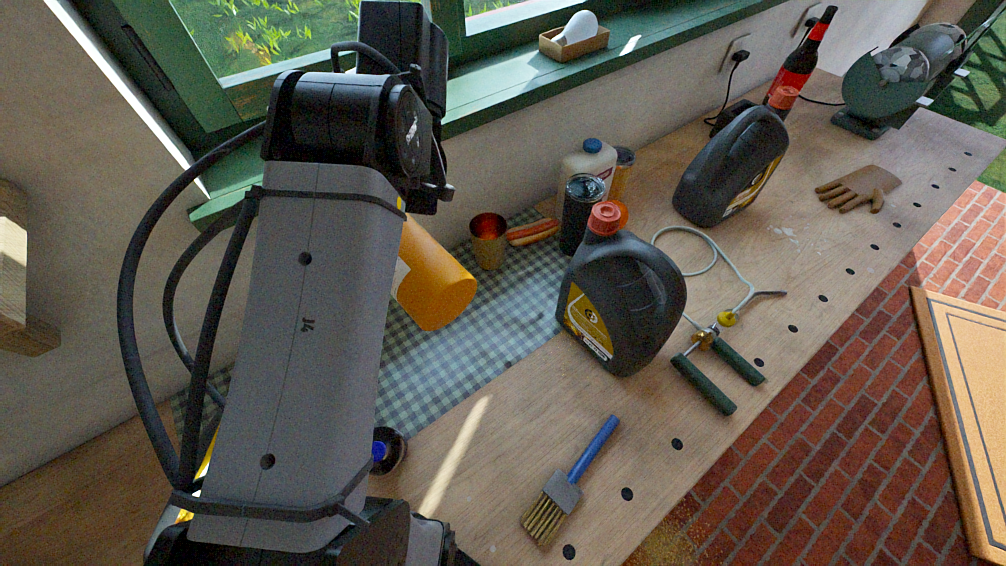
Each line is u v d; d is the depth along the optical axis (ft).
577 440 2.056
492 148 2.475
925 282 6.282
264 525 0.508
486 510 1.861
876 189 3.195
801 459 4.662
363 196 0.589
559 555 1.755
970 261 6.553
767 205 3.171
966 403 5.023
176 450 2.021
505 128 2.431
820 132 3.814
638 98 3.105
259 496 0.520
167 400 2.181
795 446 4.752
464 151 2.348
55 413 1.851
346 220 0.589
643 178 3.377
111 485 1.922
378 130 0.609
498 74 2.338
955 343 5.549
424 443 2.045
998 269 6.450
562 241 2.755
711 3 3.059
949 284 6.258
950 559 4.074
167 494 1.898
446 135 2.069
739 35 3.423
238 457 0.536
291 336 0.573
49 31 1.103
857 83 3.433
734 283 2.688
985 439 4.753
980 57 11.235
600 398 2.194
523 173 2.833
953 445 4.709
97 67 1.205
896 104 3.297
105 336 1.758
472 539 1.790
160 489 1.911
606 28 2.516
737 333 2.449
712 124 3.864
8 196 1.198
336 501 0.521
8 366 1.597
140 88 1.603
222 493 0.522
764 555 4.091
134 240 0.648
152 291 1.755
